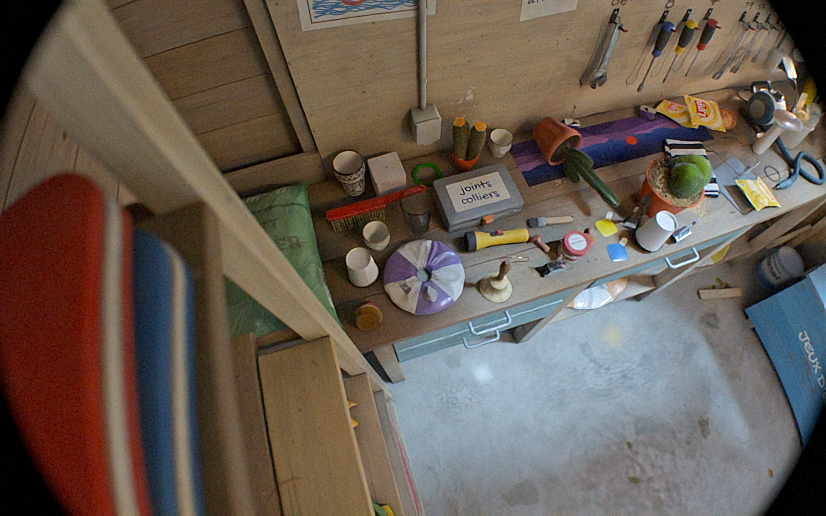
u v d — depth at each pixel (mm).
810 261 1764
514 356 1737
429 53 855
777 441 1496
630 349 1732
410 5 737
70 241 140
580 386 1669
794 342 1476
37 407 111
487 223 1043
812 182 1101
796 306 1440
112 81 143
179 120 205
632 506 1442
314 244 960
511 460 1547
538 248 1022
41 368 117
